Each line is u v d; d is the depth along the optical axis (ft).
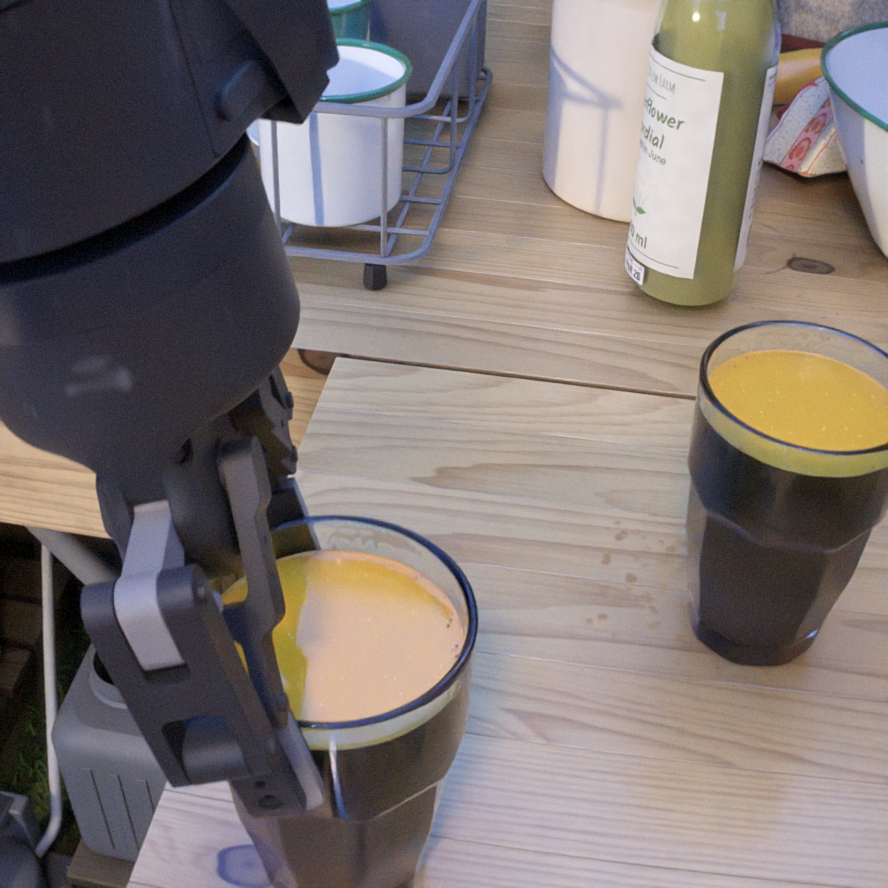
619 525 1.838
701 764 1.506
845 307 2.336
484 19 2.879
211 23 0.759
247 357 0.864
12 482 2.497
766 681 1.612
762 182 2.730
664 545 1.808
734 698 1.589
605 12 2.289
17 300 0.775
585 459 1.954
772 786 1.480
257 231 0.854
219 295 0.828
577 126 2.472
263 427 1.055
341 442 1.965
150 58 0.715
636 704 1.578
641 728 1.548
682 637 1.665
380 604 1.201
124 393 0.824
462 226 2.510
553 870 1.384
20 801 4.336
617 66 2.340
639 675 1.616
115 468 0.863
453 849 1.402
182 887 1.344
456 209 2.565
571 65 2.414
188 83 0.747
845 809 1.454
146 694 0.854
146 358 0.815
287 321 0.902
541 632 1.670
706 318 2.281
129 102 0.716
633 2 2.246
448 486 1.893
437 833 1.418
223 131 0.788
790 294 2.362
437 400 2.058
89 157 0.718
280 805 1.034
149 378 0.823
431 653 1.155
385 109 2.102
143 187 0.747
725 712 1.570
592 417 2.037
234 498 0.951
